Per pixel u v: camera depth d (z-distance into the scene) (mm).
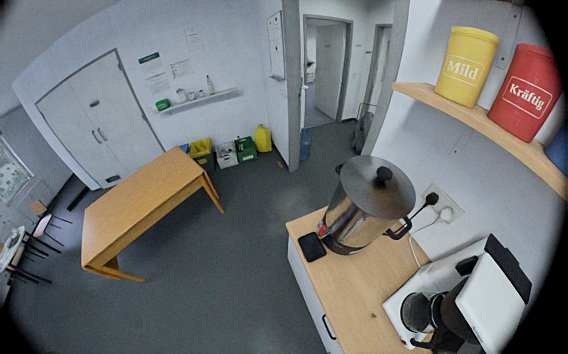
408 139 412
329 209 439
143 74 1416
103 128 1538
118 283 905
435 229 329
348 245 382
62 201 1825
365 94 2484
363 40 1941
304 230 563
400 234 241
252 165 2232
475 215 193
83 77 1046
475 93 125
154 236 1398
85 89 1138
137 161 2071
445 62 159
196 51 1501
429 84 274
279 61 1269
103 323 535
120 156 1895
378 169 294
